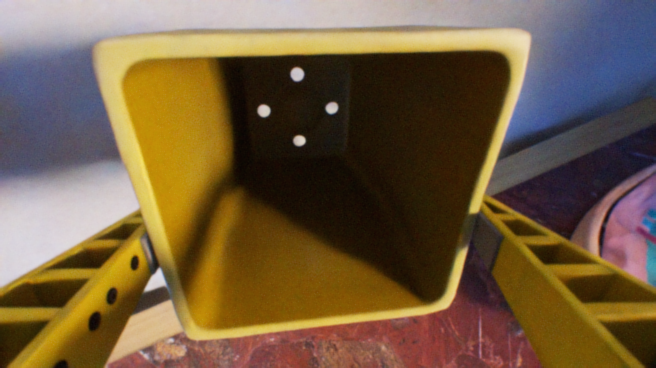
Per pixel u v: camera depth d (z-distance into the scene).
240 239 0.137
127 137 0.068
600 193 0.435
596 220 0.340
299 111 0.156
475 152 0.086
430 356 0.356
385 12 0.241
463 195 0.093
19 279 0.069
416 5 0.247
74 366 0.061
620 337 0.062
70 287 0.071
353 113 0.159
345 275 0.122
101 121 0.221
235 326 0.106
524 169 0.463
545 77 0.404
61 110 0.204
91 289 0.066
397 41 0.065
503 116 0.077
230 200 0.149
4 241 0.270
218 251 0.128
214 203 0.131
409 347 0.361
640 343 0.062
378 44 0.065
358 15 0.234
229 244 0.134
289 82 0.150
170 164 0.088
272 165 0.167
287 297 0.114
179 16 0.189
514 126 0.480
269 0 0.202
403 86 0.123
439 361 0.353
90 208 0.279
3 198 0.238
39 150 0.219
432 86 0.104
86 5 0.167
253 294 0.115
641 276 0.310
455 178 0.096
